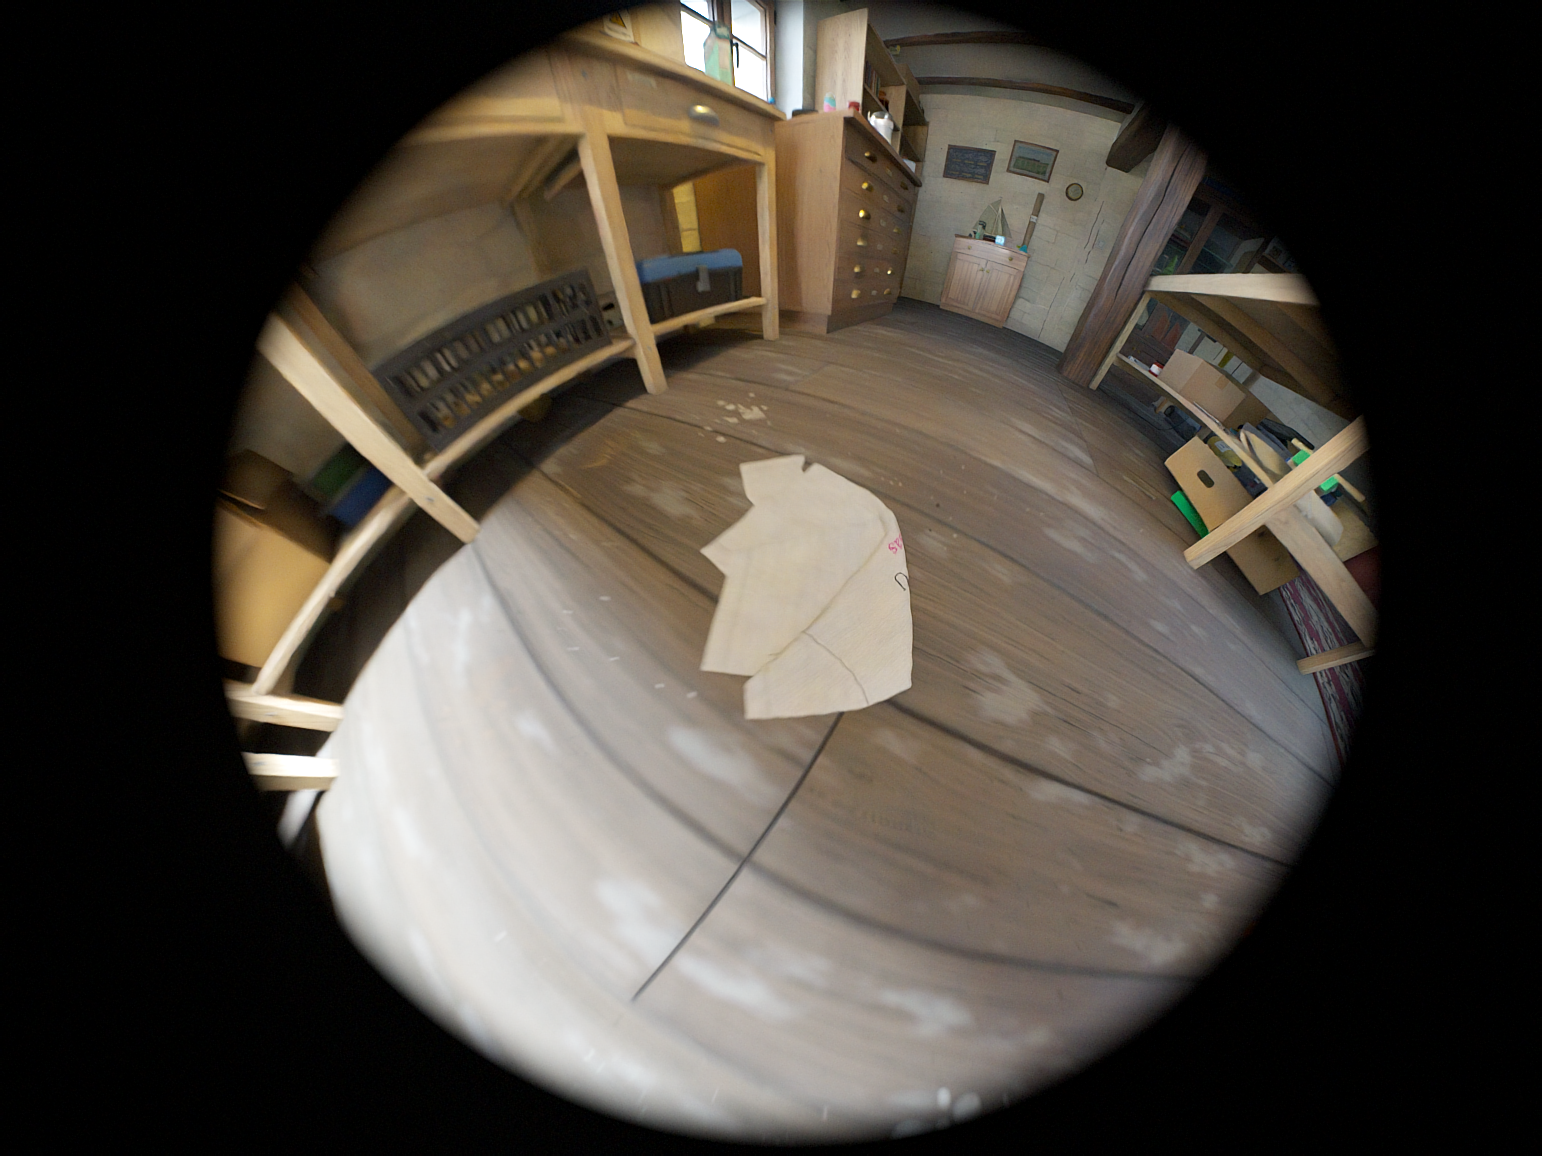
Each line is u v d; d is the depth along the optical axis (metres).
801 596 0.328
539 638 0.296
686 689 0.279
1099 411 0.877
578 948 0.104
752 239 0.731
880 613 0.313
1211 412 0.432
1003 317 1.741
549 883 0.140
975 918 0.137
